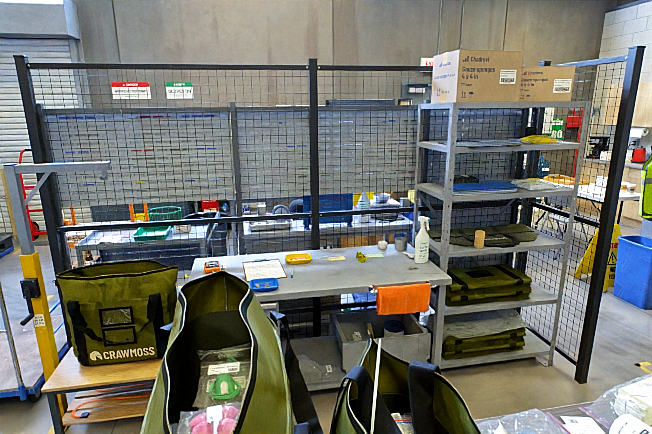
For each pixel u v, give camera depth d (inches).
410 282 88.58
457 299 101.68
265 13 231.45
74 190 99.42
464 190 94.87
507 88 92.79
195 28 226.80
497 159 114.80
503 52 90.46
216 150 103.28
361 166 111.67
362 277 91.10
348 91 250.64
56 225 97.68
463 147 90.90
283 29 235.24
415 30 249.07
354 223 111.60
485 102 89.25
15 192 78.86
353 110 105.44
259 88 240.71
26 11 196.26
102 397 92.26
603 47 271.67
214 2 225.39
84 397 92.92
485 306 102.57
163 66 93.20
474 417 92.99
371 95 253.83
